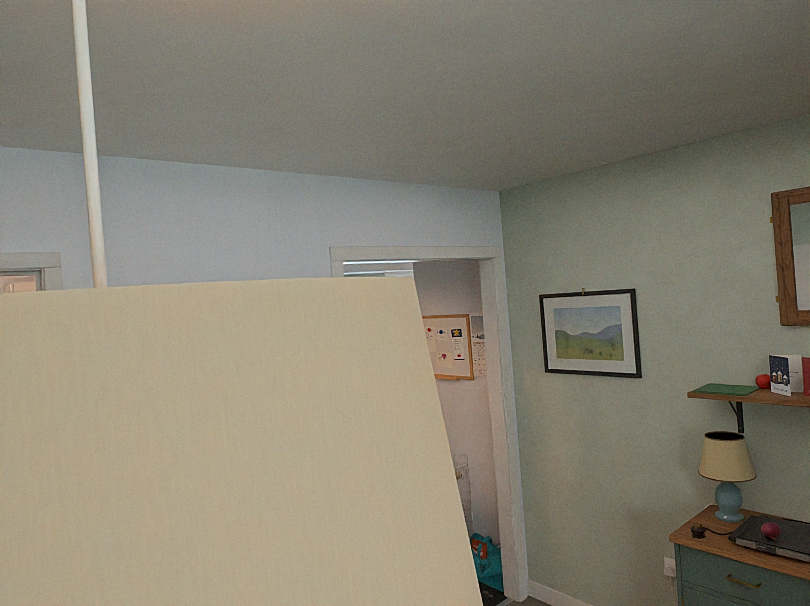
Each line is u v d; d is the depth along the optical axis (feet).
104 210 6.479
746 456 7.404
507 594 11.024
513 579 10.881
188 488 0.453
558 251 10.048
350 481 0.556
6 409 0.408
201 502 0.457
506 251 10.950
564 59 4.781
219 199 7.368
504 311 10.867
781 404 6.867
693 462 8.466
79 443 0.422
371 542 0.563
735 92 6.004
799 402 6.719
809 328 7.222
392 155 7.577
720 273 8.005
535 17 3.991
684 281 8.398
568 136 7.300
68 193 6.250
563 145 7.755
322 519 0.523
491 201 10.837
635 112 6.465
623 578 9.477
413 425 0.672
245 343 0.502
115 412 0.436
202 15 3.608
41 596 0.398
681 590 7.273
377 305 0.653
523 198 10.557
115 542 0.422
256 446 0.491
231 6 3.529
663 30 4.355
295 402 0.526
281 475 0.503
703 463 7.651
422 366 0.748
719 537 7.103
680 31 4.395
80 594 0.408
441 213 9.960
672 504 8.753
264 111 5.481
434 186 9.880
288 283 0.544
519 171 9.267
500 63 4.764
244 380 0.495
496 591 11.272
